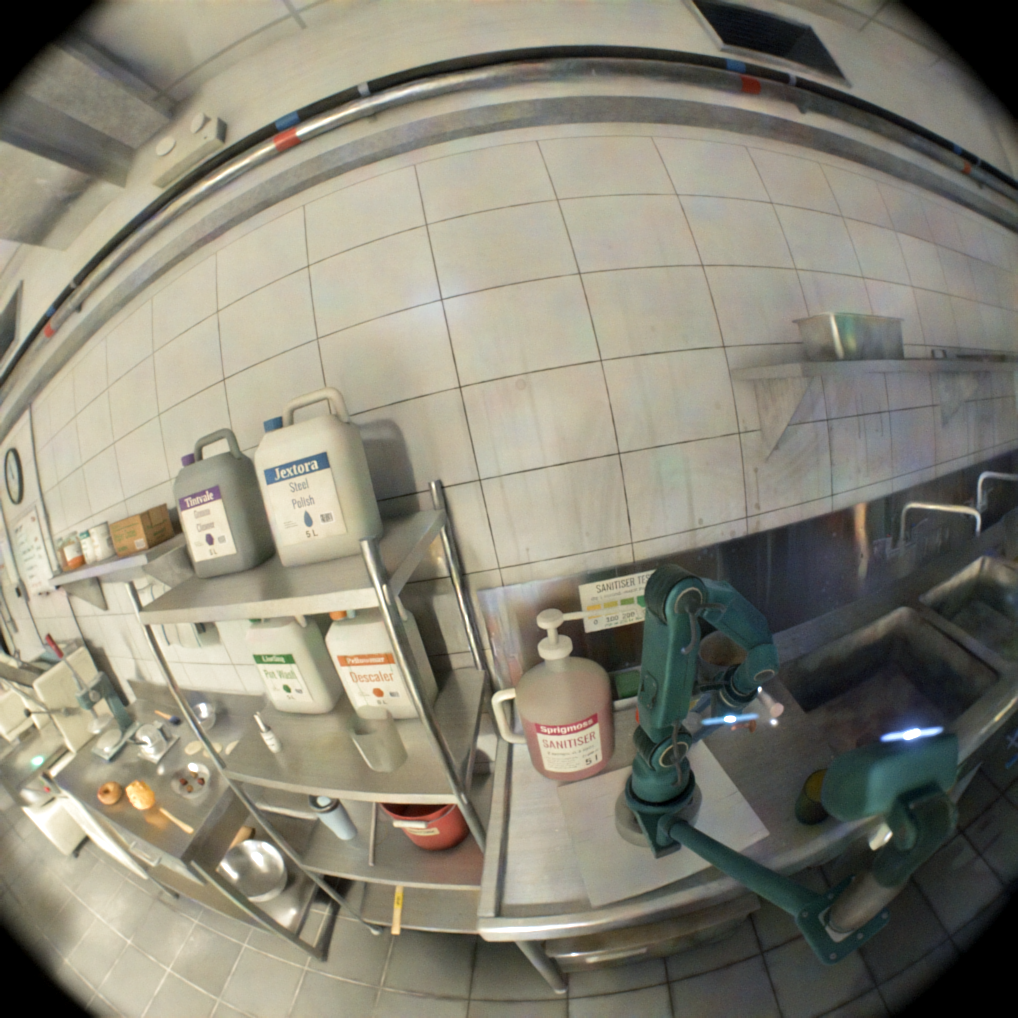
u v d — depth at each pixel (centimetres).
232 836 76.7
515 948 81.3
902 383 80.2
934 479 83.2
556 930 37.8
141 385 94.9
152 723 107.2
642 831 48.4
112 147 60.4
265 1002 46.5
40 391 96.4
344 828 87.7
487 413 92.3
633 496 94.3
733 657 94.5
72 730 85.1
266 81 68.1
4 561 125.8
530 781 74.3
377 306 88.1
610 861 49.3
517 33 63.5
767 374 69.2
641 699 50.6
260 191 76.2
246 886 85.0
